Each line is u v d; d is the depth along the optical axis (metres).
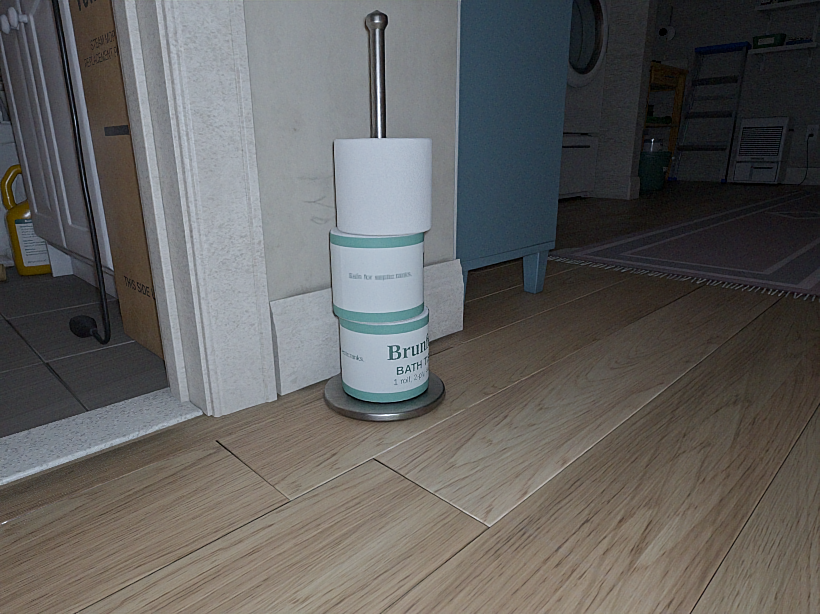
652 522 0.460
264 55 0.609
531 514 0.472
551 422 0.628
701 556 0.422
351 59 0.691
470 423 0.627
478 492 0.502
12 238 1.355
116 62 0.705
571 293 1.173
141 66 0.568
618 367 0.781
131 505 0.489
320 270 0.724
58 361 0.825
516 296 1.154
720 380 0.735
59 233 1.147
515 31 0.926
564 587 0.393
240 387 0.659
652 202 2.982
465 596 0.387
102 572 0.412
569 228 2.086
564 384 0.727
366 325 0.627
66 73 0.737
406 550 0.432
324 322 0.729
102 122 0.791
